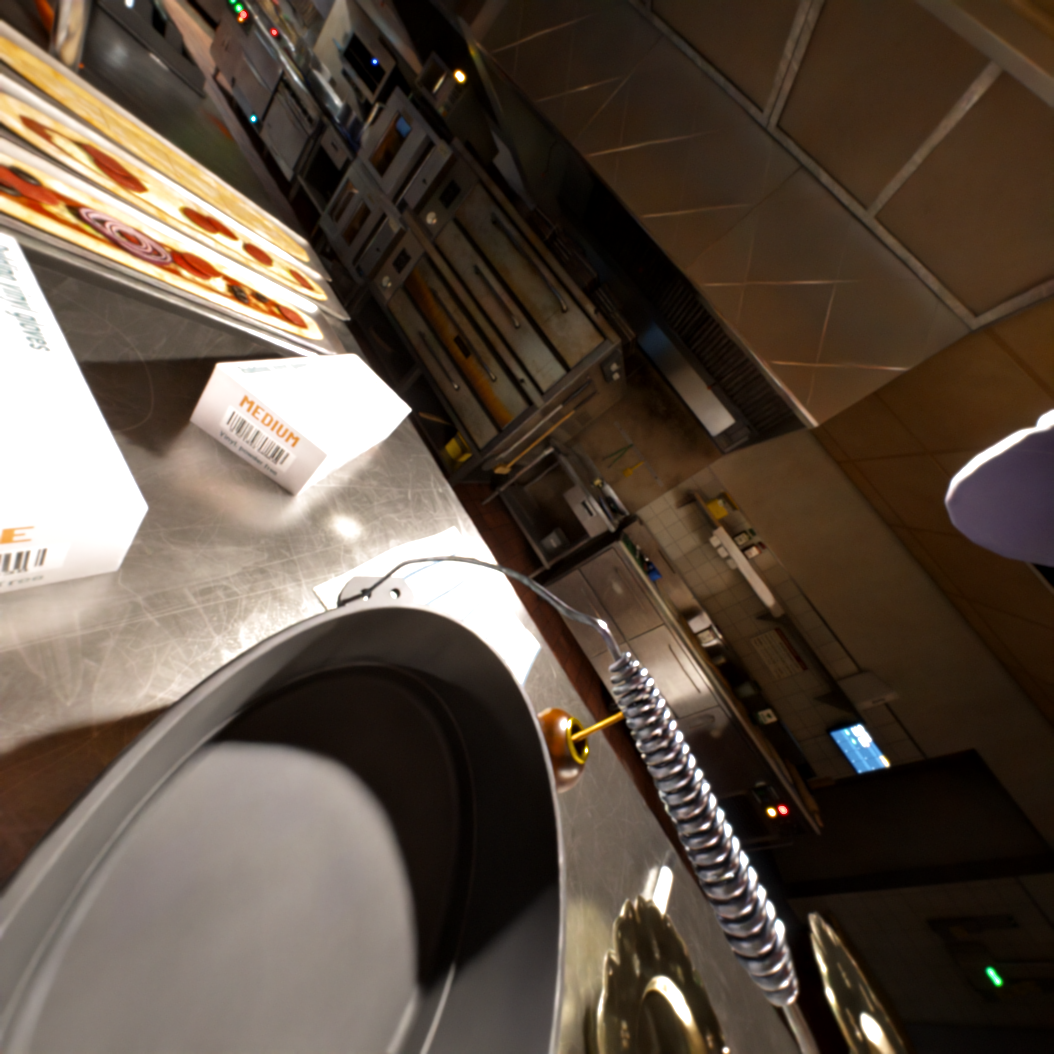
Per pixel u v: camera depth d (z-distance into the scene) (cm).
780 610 222.7
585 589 219.1
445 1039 17.1
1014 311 90.6
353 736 25.1
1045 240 77.4
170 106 62.1
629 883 40.0
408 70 338.5
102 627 18.5
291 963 16.5
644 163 136.2
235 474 30.5
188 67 73.4
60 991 11.9
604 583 213.5
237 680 15.4
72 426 16.9
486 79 178.8
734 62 113.6
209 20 505.1
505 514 294.9
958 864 223.0
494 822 26.0
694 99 127.0
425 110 209.4
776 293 122.1
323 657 23.1
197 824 16.7
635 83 134.8
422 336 208.5
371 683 28.7
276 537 30.2
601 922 33.5
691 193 130.4
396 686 30.2
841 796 311.5
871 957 239.9
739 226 125.0
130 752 10.9
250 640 24.0
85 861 11.8
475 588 51.3
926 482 164.2
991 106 71.9
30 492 14.3
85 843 10.6
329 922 18.4
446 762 29.8
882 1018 24.6
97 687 17.1
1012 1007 209.4
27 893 8.3
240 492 29.9
